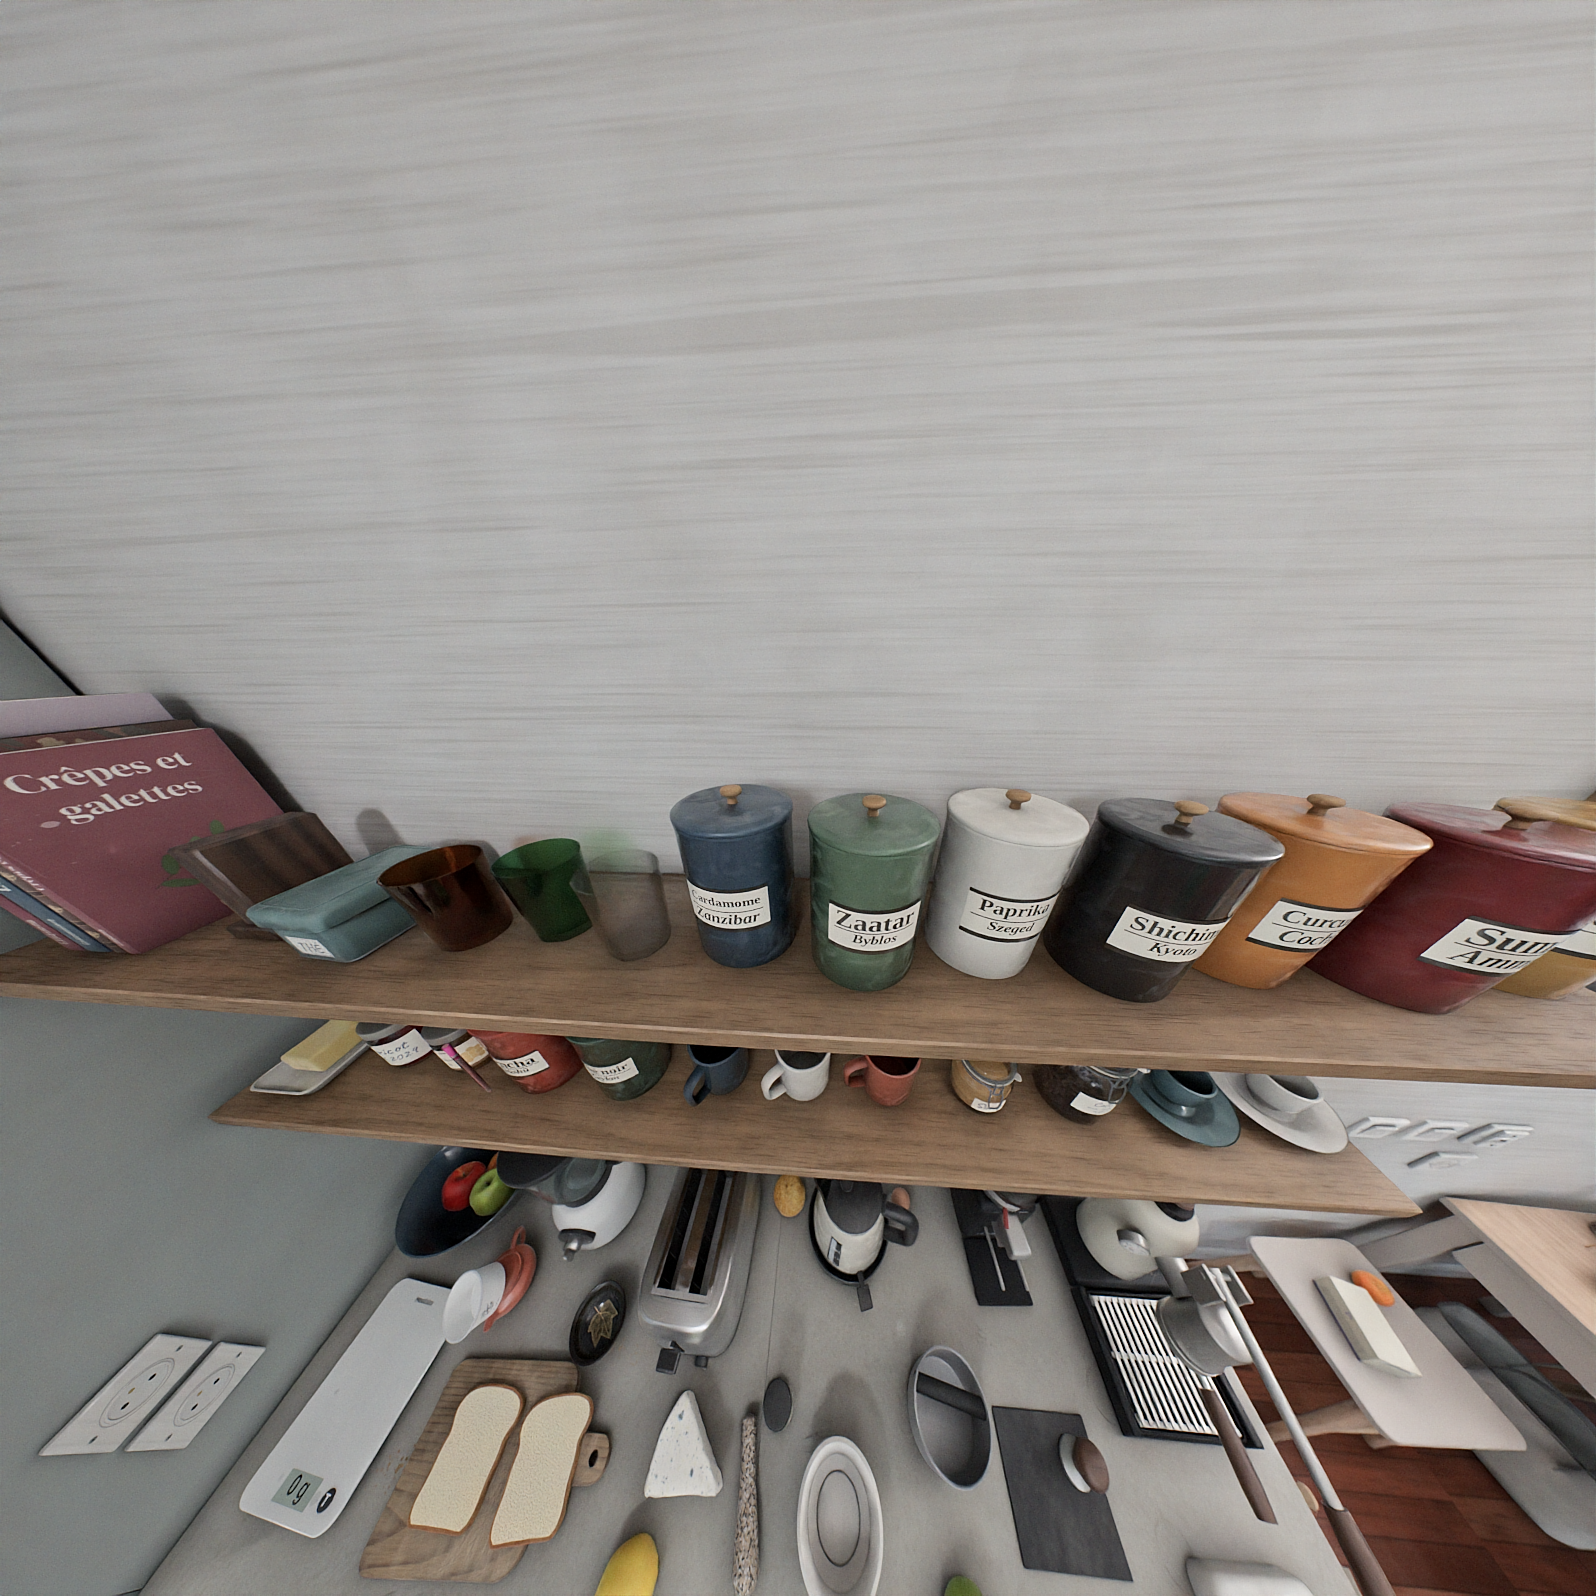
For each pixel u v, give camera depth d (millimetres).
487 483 294
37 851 313
